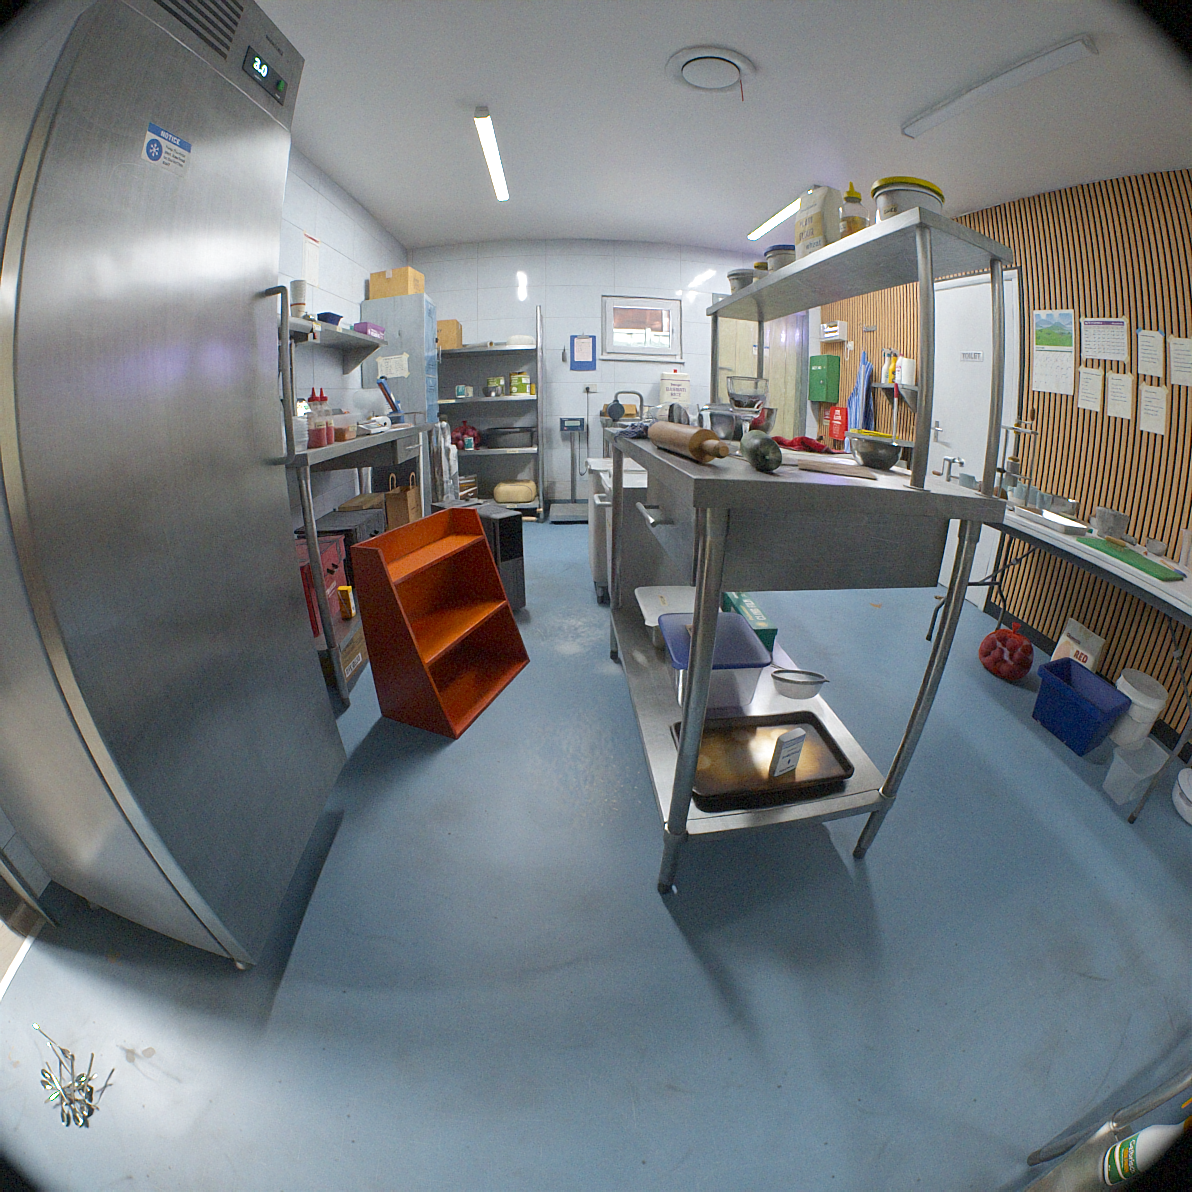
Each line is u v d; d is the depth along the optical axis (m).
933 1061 0.470
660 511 0.984
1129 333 1.051
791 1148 0.396
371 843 1.093
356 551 1.392
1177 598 0.689
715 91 1.345
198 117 0.366
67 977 0.443
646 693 1.387
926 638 2.094
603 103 1.545
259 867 0.718
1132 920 0.509
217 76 0.347
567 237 3.649
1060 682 1.249
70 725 0.402
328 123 1.407
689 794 0.860
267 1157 0.310
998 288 0.531
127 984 0.520
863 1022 0.605
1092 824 0.859
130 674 0.480
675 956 0.827
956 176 1.489
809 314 3.996
